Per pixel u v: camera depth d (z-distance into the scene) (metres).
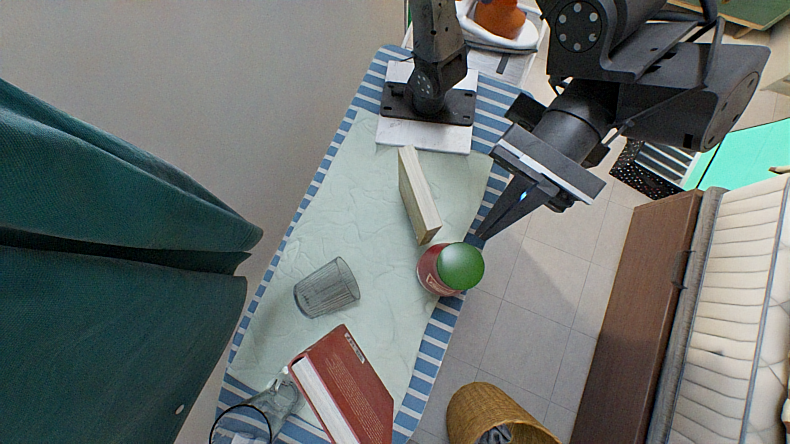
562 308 1.344
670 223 1.164
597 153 0.336
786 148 1.076
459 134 0.567
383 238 0.542
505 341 1.321
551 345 1.313
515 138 0.267
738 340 0.794
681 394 0.884
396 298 0.520
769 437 0.704
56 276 0.150
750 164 1.153
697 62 0.209
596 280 1.365
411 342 0.504
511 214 0.298
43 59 0.227
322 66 0.610
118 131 0.296
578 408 1.259
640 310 1.137
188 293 0.252
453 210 0.549
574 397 1.268
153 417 0.302
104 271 0.176
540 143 0.264
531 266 1.385
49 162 0.129
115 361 0.215
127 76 0.285
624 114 0.242
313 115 0.654
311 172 0.759
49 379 0.175
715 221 1.001
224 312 0.326
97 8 0.245
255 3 0.392
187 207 0.213
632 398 1.022
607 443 1.046
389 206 0.554
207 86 0.372
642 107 0.229
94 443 0.224
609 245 1.396
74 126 0.144
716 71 0.198
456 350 1.319
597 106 0.256
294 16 0.472
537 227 1.422
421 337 0.505
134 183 0.170
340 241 0.543
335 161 0.575
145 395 0.264
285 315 0.519
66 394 0.187
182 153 0.376
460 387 1.288
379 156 0.575
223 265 0.338
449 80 0.449
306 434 0.481
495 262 1.394
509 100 0.594
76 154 0.140
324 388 0.301
